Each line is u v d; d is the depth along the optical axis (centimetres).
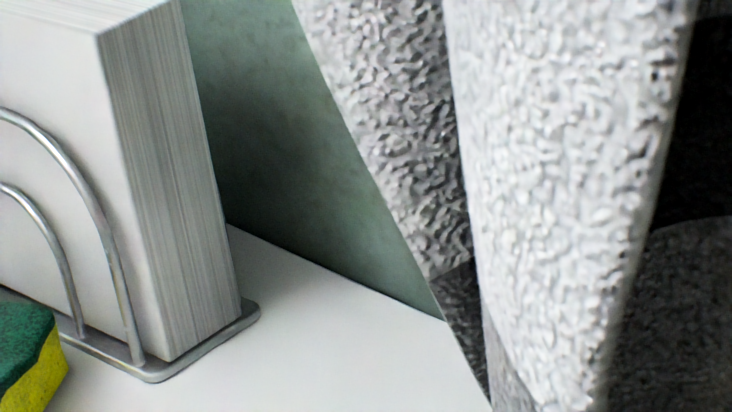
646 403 40.1
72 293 54.4
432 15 33.0
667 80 22.1
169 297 52.3
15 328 52.1
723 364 38.8
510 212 26.6
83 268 54.2
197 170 51.8
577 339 25.9
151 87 49.4
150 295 51.8
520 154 25.5
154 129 49.9
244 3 55.5
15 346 51.2
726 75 34.2
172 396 52.0
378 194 54.3
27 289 58.1
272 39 55.2
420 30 33.1
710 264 37.2
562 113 24.0
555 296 26.1
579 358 26.1
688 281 37.8
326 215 57.4
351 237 56.8
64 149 51.4
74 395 52.8
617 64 22.7
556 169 24.8
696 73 34.5
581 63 23.2
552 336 26.7
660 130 22.6
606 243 24.5
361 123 34.5
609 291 24.8
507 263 27.5
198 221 52.4
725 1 33.2
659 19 21.8
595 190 24.2
